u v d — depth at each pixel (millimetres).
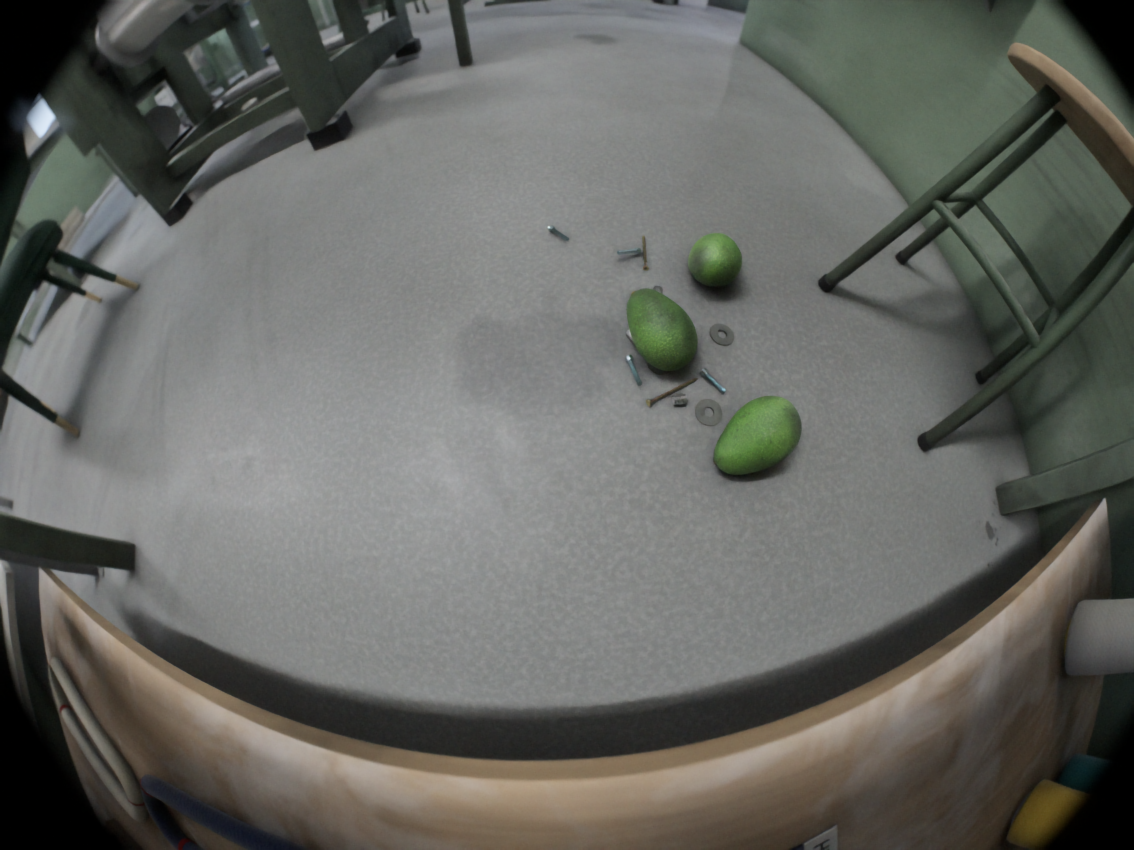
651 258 470
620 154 565
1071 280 224
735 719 279
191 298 472
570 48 842
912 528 344
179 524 322
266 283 468
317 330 430
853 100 630
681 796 112
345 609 311
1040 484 263
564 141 581
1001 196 328
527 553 342
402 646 303
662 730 278
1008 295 209
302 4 308
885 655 290
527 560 339
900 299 473
